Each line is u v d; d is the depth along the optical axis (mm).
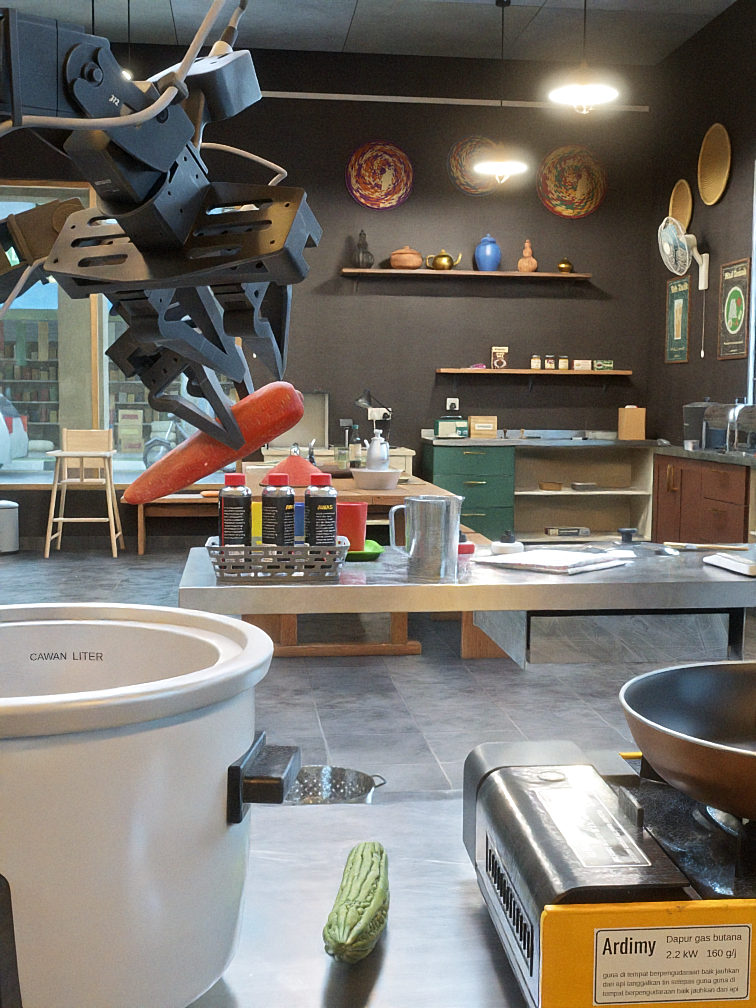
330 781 2722
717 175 7987
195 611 779
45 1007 574
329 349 9063
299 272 582
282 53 8830
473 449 8721
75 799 566
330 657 5287
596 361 9180
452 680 4872
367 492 5120
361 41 8613
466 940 775
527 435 9293
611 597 2310
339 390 9099
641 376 9381
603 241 9249
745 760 647
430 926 795
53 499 8404
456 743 3979
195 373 878
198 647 740
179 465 909
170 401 887
